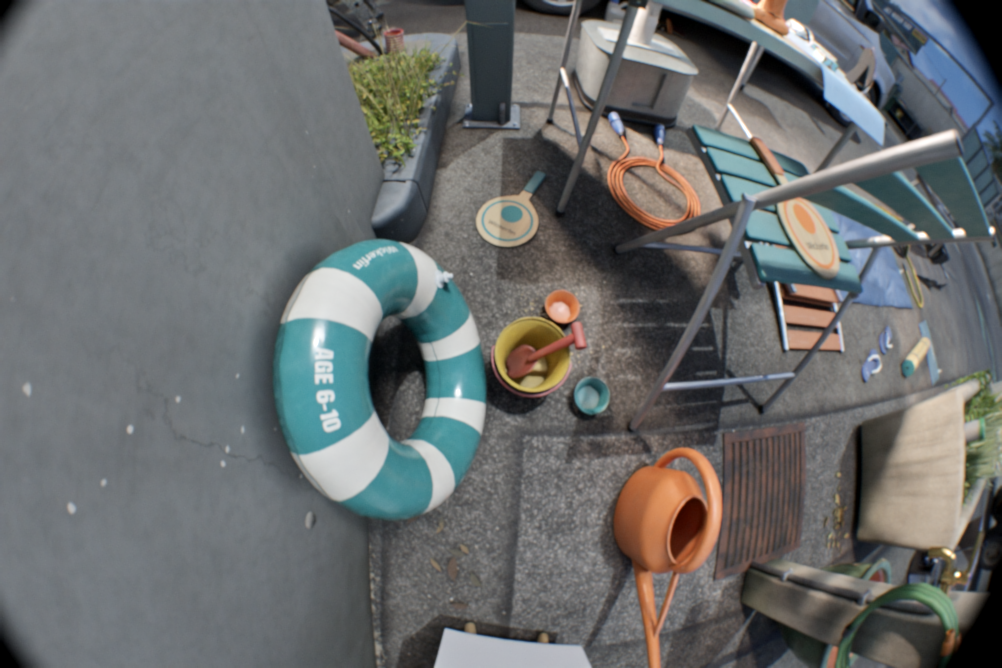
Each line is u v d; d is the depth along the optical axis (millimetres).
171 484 184
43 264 70
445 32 1477
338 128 528
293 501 388
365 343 409
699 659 463
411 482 434
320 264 429
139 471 150
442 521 663
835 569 366
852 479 579
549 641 546
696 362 771
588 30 922
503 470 705
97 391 121
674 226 544
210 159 232
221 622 177
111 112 96
